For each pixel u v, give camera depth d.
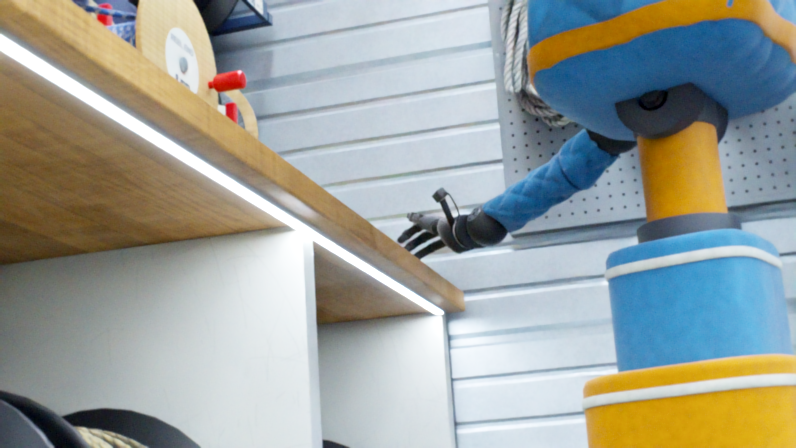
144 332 1.588
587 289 2.259
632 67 1.401
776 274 1.423
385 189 2.423
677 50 1.369
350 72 2.523
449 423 2.215
